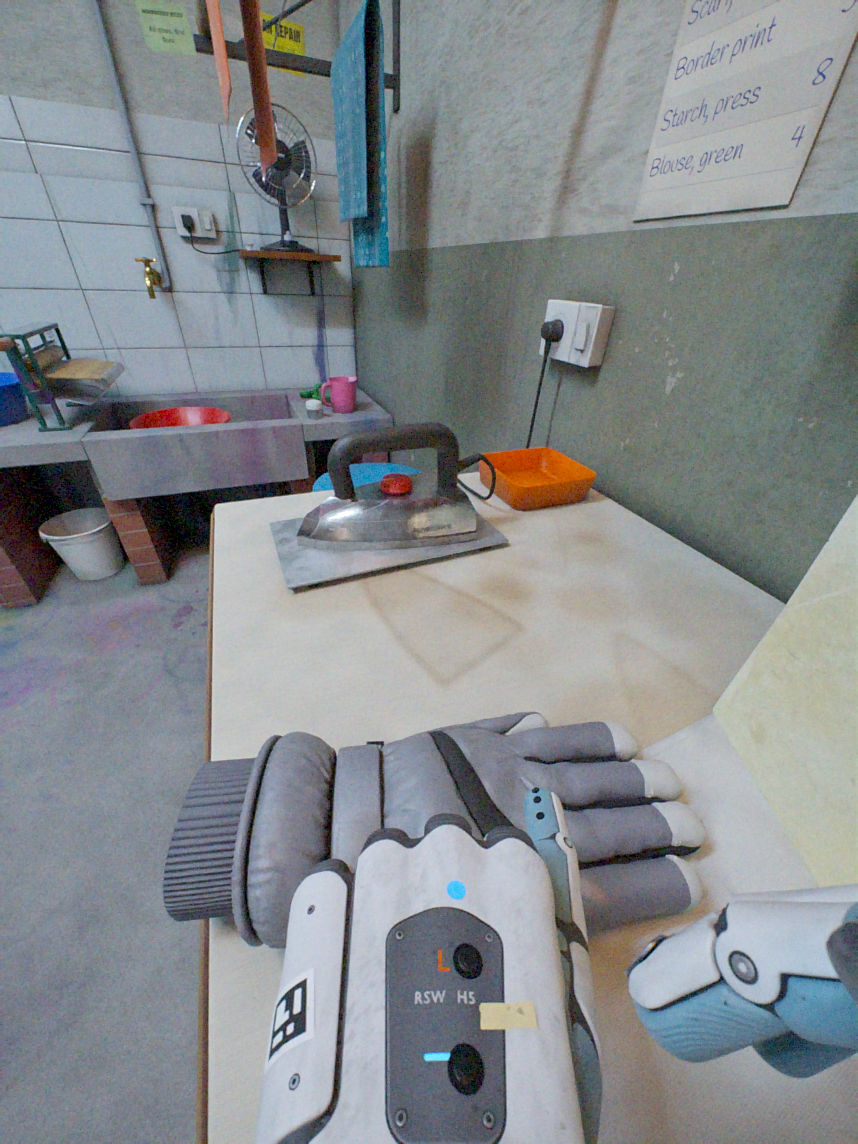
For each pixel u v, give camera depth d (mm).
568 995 102
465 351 1049
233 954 211
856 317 381
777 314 437
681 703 351
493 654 389
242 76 1410
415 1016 90
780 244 423
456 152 921
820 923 54
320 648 386
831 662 245
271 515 590
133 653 1414
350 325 1941
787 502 461
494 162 809
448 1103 77
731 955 59
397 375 1538
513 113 736
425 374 1303
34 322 1546
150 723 1202
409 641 398
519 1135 74
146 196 1459
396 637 402
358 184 995
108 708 1236
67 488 1891
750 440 484
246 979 204
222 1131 167
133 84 1334
